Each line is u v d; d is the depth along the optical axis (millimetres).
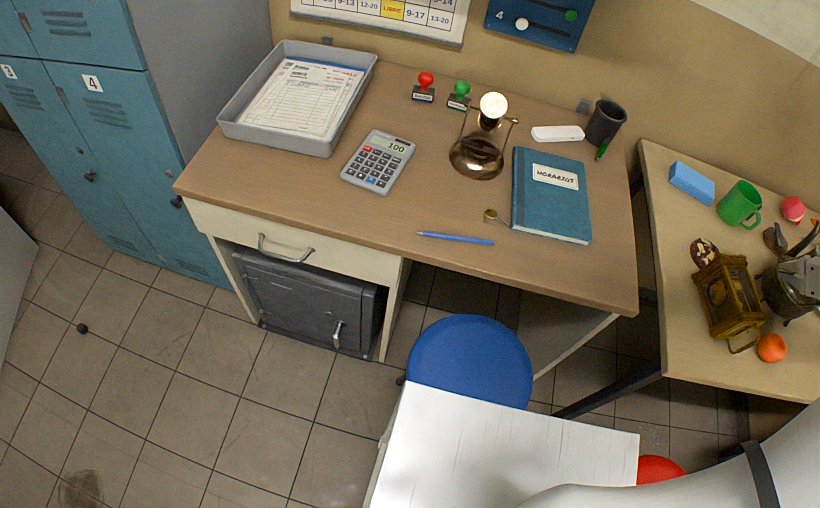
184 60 719
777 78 748
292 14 954
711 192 881
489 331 974
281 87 903
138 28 566
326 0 910
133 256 1364
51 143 879
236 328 1355
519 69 967
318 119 854
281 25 1006
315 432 1207
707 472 170
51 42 590
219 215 801
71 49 599
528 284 720
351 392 1291
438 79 1013
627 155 1081
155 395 1187
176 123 763
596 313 855
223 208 775
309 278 1001
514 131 936
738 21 689
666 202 879
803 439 126
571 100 996
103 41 574
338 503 1098
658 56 826
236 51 894
